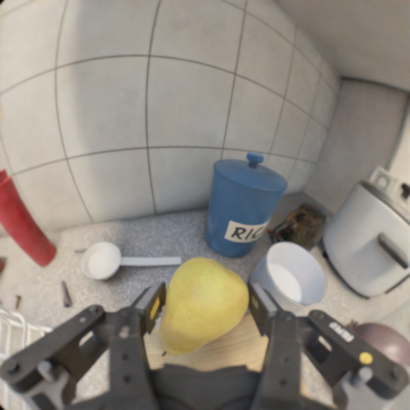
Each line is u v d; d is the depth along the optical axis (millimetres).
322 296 97
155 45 98
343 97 256
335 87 239
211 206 189
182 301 65
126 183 210
